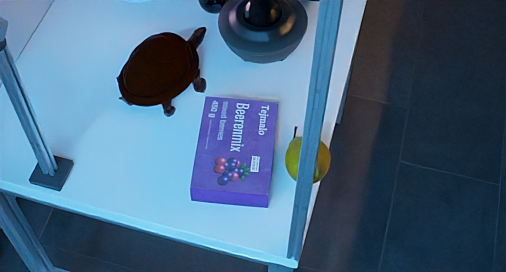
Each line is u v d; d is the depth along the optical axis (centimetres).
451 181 200.7
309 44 132.5
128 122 121.4
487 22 238.1
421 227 192.0
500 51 230.4
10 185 114.5
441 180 200.9
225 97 124.9
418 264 185.6
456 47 230.9
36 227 190.0
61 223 190.9
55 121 121.3
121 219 112.6
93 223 191.1
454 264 185.7
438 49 230.1
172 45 118.9
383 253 187.4
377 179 200.8
